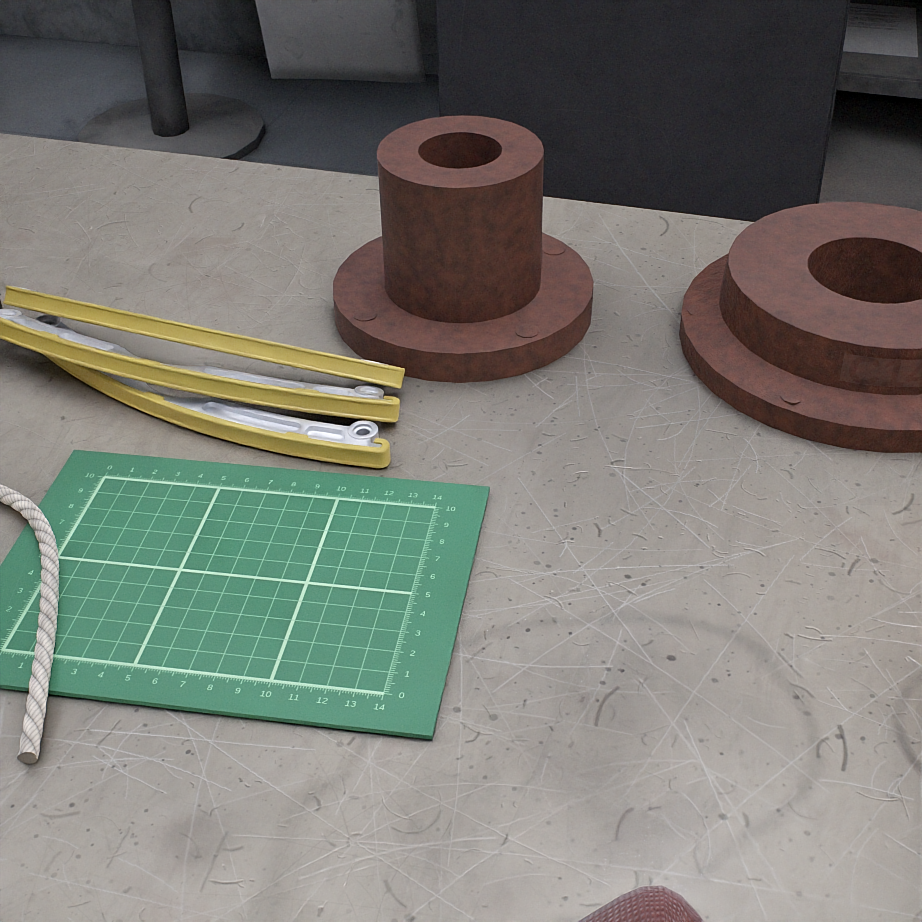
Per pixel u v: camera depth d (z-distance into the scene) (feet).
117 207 2.459
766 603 1.611
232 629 1.579
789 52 5.403
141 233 2.377
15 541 1.725
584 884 1.307
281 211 2.433
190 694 1.499
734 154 5.688
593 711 1.482
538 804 1.384
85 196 2.497
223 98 9.744
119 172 2.574
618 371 2.007
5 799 1.399
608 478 1.806
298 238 2.351
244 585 1.639
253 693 1.499
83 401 1.970
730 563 1.669
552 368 2.016
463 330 2.007
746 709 1.480
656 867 1.321
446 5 5.323
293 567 1.663
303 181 2.527
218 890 1.308
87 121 9.631
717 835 1.349
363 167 8.941
